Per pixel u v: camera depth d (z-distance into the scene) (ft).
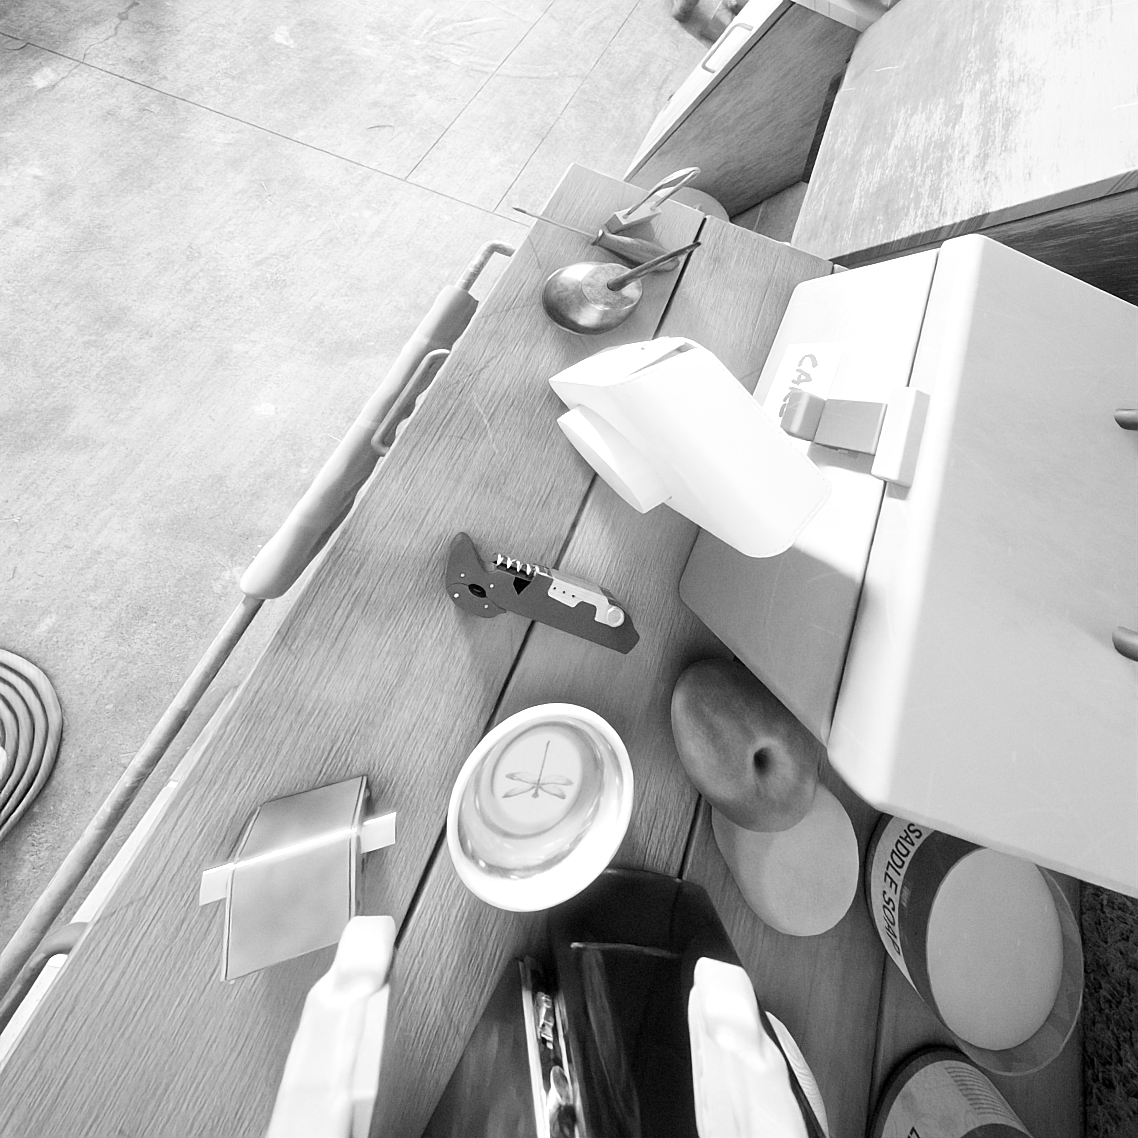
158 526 2.919
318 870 0.588
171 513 2.957
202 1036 0.579
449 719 0.742
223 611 2.846
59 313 3.205
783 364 1.025
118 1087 0.553
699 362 0.597
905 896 0.734
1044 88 1.050
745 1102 0.313
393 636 0.763
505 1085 0.556
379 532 0.810
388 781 0.700
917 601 0.535
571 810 0.714
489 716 0.756
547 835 0.697
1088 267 1.063
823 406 0.798
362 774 0.696
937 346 0.710
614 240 1.045
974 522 0.586
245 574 1.387
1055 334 0.739
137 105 3.852
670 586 0.886
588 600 0.801
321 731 0.703
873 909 0.764
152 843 0.626
